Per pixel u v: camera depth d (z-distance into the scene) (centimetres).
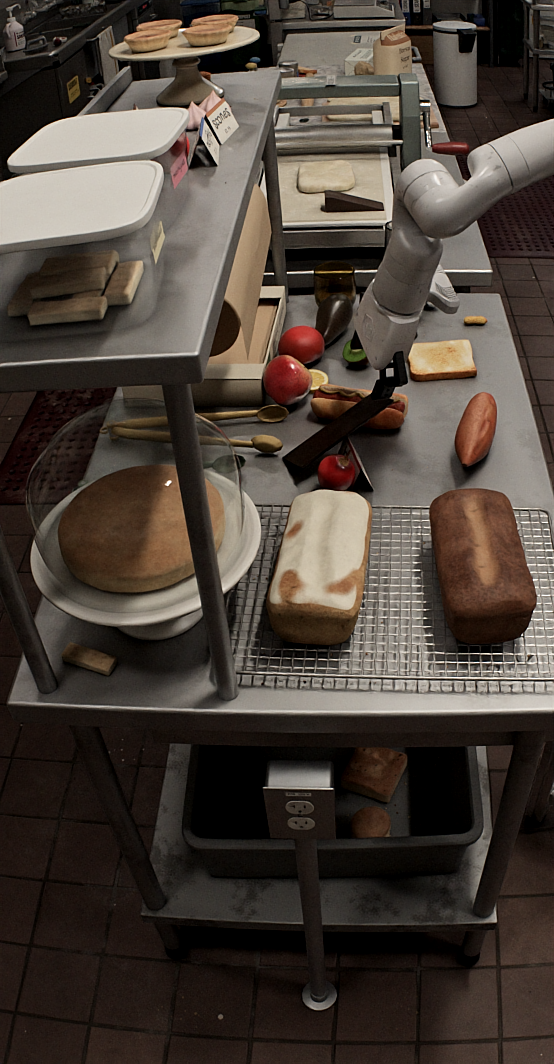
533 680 98.4
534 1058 142.6
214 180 101.7
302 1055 149.0
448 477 129.4
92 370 72.9
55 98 439.4
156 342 73.0
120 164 80.5
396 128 205.6
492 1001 153.0
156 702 103.6
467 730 100.4
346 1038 150.9
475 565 102.3
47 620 114.8
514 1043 145.6
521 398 142.9
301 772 105.2
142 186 75.2
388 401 131.6
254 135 114.5
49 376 73.5
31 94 438.1
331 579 102.5
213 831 160.2
